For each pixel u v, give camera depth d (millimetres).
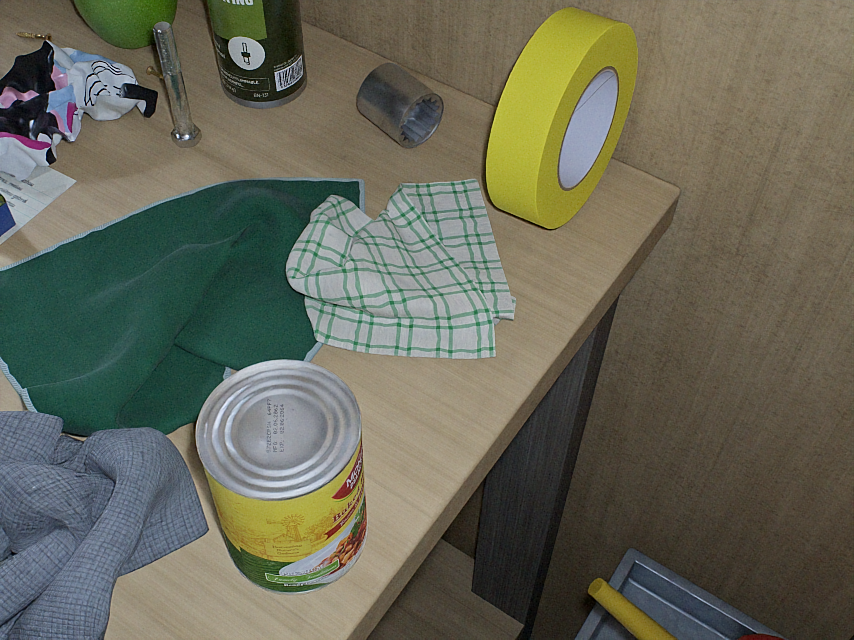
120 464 492
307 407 471
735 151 672
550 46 591
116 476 491
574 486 1080
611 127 678
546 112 583
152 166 715
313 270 632
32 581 465
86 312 625
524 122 590
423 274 639
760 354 785
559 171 626
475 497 1234
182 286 616
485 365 611
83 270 650
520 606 1221
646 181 715
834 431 795
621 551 1114
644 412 921
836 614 957
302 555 484
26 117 742
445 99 767
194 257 633
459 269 647
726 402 846
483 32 731
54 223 678
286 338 611
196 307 617
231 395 474
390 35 788
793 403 800
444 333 623
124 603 513
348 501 475
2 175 705
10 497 482
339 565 512
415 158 725
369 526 542
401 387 599
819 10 575
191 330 612
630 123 708
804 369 769
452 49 760
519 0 693
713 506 956
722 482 923
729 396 839
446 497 554
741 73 631
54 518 480
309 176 711
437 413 588
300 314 626
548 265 663
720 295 768
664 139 700
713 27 621
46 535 491
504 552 1147
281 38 717
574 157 680
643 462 975
